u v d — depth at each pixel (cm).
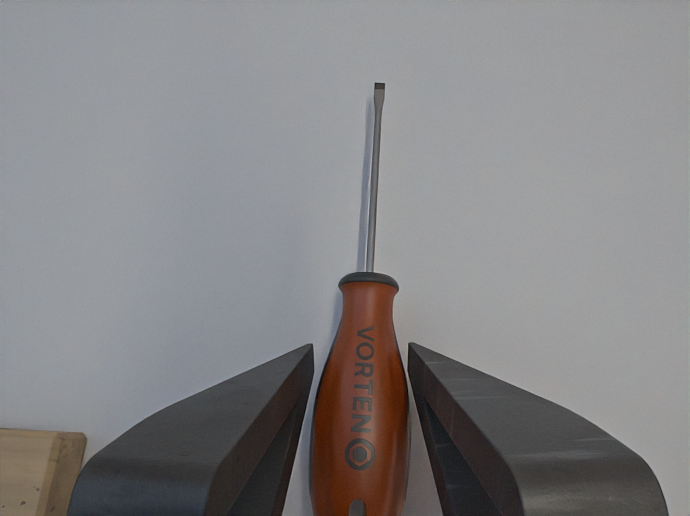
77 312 15.9
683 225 16.7
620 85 18.6
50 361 15.3
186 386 15.1
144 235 16.7
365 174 17.4
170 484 6.8
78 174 17.5
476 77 18.7
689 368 15.1
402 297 15.9
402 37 19.4
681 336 15.5
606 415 14.7
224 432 8.1
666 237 16.5
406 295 16.0
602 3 19.9
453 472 10.8
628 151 17.6
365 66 18.9
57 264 16.4
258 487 10.7
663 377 15.0
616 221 16.7
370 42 19.3
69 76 18.9
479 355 15.3
